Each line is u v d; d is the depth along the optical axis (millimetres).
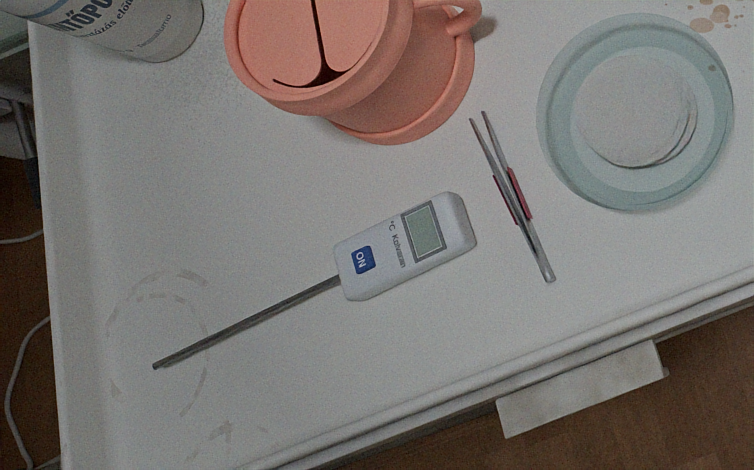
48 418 1270
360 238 414
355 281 408
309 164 451
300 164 452
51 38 486
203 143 466
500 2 462
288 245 439
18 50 705
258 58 379
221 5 492
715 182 412
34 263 1355
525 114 439
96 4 420
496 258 418
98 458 410
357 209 439
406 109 415
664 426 1123
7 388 1289
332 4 383
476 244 422
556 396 441
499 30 457
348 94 369
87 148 476
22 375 1299
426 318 415
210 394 421
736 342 1141
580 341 373
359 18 378
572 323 402
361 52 372
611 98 413
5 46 696
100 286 448
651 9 446
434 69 416
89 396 419
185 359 429
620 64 419
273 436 409
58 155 458
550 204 422
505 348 404
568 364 410
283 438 408
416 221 412
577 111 416
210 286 439
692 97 421
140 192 463
